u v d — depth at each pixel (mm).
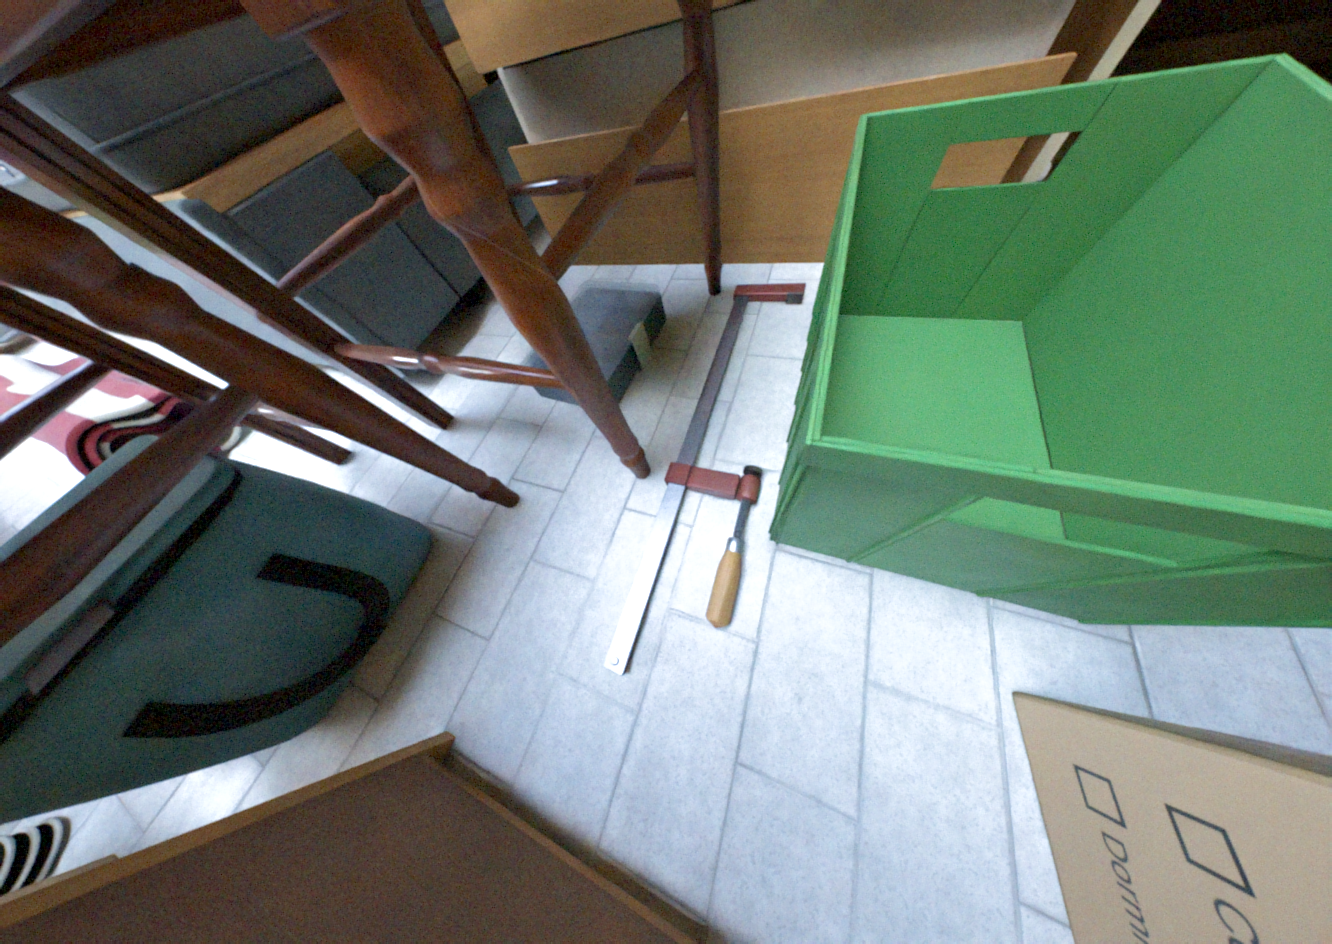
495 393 544
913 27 341
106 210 224
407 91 104
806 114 393
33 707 187
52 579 148
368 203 452
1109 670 243
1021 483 122
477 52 433
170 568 222
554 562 375
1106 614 222
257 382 191
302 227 399
